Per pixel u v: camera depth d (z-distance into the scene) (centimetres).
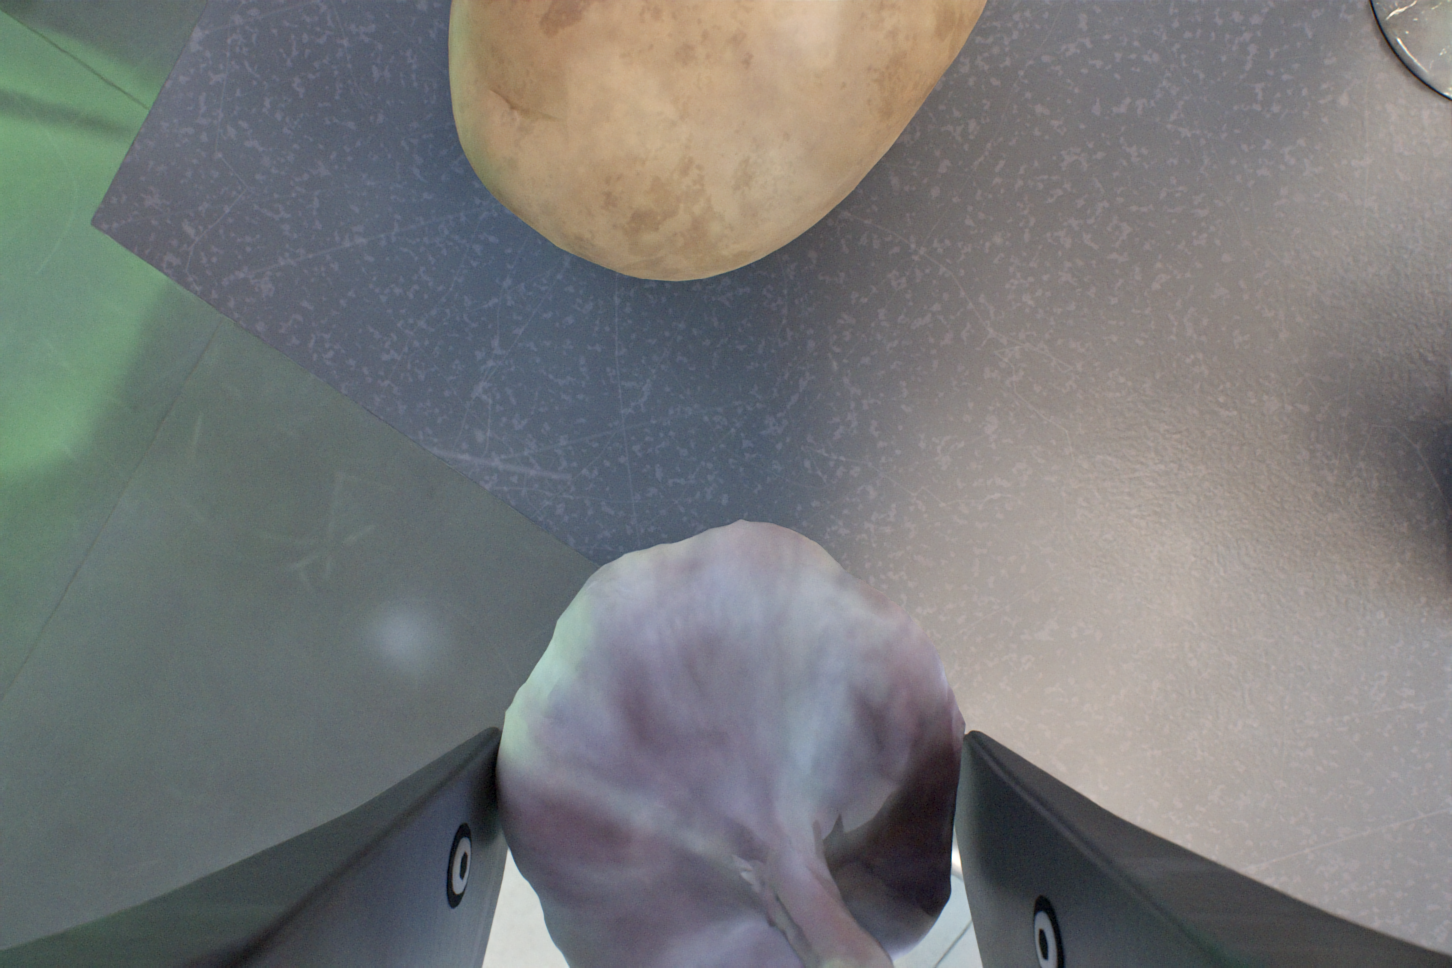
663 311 23.8
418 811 10.6
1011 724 24.4
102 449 123.7
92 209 119.8
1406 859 24.0
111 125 118.2
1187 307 22.8
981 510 23.8
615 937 12.0
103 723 128.5
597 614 12.5
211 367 121.1
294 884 8.6
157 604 125.8
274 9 23.6
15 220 120.7
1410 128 21.9
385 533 122.1
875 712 12.0
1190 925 7.8
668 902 11.7
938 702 12.5
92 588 126.2
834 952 9.4
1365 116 22.0
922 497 23.9
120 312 121.2
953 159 22.8
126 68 117.2
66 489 124.7
